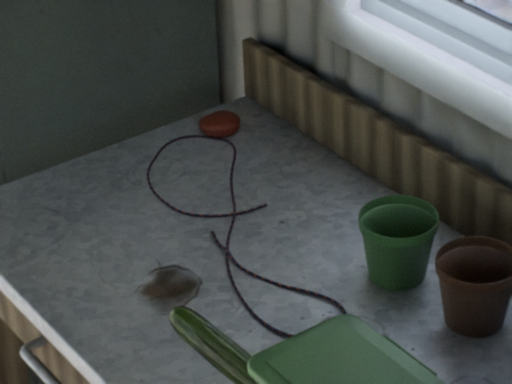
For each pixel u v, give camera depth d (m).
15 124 2.091
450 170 1.804
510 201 1.723
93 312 1.723
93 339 1.677
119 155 2.045
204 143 2.065
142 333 1.683
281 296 1.735
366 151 1.952
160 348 1.657
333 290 1.742
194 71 2.250
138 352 1.652
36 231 1.882
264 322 1.684
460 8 1.784
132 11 2.126
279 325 1.686
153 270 1.792
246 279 1.769
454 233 1.838
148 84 2.206
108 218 1.902
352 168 1.988
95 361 1.641
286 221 1.878
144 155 2.042
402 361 1.471
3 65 2.033
